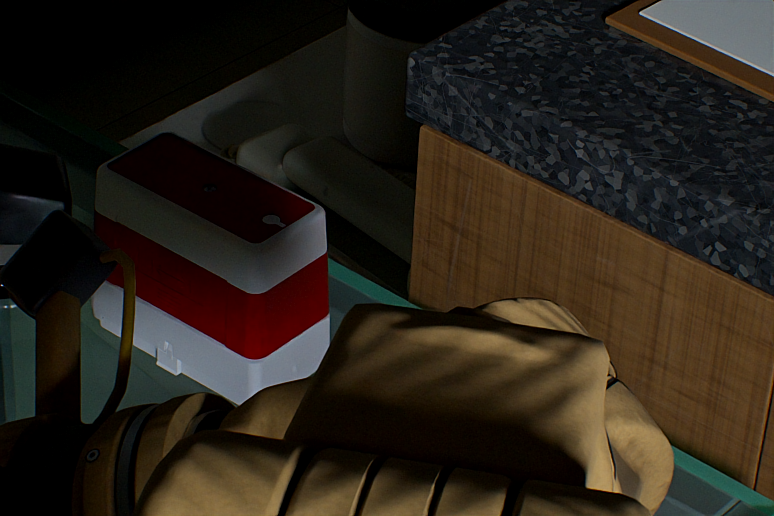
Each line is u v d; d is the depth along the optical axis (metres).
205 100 1.459
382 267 1.261
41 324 0.599
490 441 0.344
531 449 0.342
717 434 0.860
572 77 0.876
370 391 0.356
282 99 1.465
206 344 0.841
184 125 1.434
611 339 0.877
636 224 0.843
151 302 0.852
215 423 0.556
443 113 0.886
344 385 0.357
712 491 0.835
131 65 2.972
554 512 0.305
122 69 2.962
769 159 0.835
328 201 1.258
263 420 0.543
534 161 0.864
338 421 0.345
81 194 0.996
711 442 0.864
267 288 0.816
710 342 0.843
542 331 0.384
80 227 0.605
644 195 0.834
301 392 0.542
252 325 0.821
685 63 0.889
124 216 0.843
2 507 0.547
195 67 2.975
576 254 0.870
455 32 0.900
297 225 0.819
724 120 0.856
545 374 0.368
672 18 0.909
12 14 2.762
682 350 0.854
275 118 1.446
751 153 0.838
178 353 0.854
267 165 1.288
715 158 0.834
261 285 0.813
